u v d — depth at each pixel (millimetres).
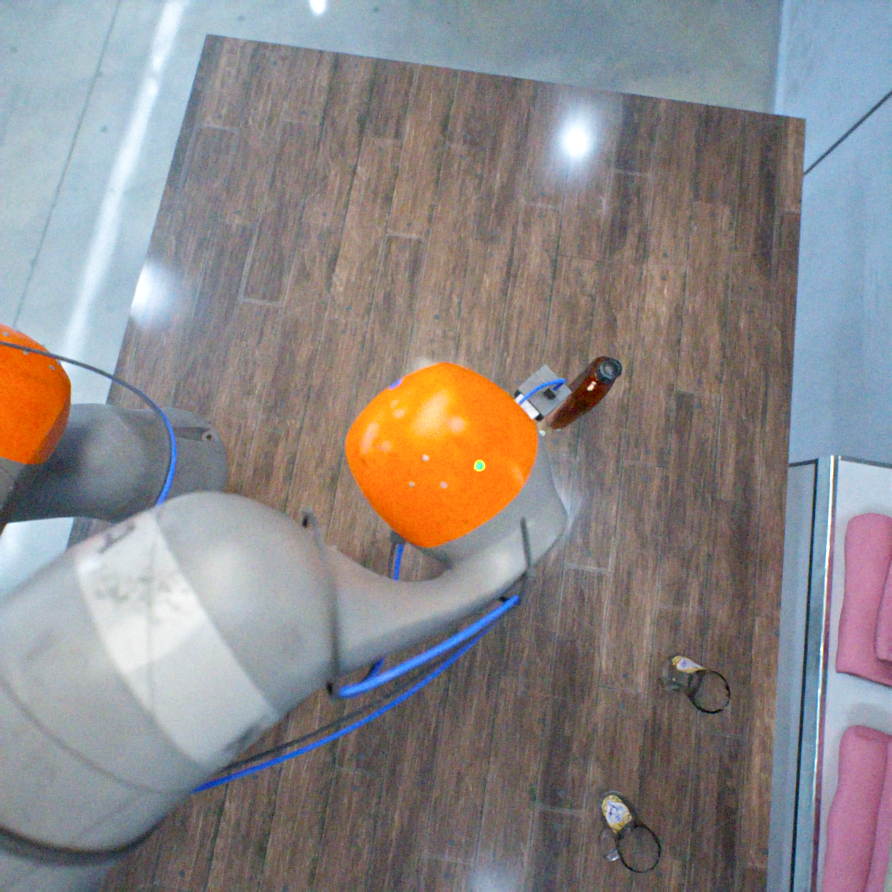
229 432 778
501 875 682
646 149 857
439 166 851
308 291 815
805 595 780
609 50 1922
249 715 186
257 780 700
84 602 166
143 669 161
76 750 153
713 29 1938
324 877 681
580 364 797
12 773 150
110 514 607
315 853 686
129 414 612
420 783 700
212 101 870
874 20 1387
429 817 693
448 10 1949
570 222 835
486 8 1951
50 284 1766
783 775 761
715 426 781
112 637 161
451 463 237
